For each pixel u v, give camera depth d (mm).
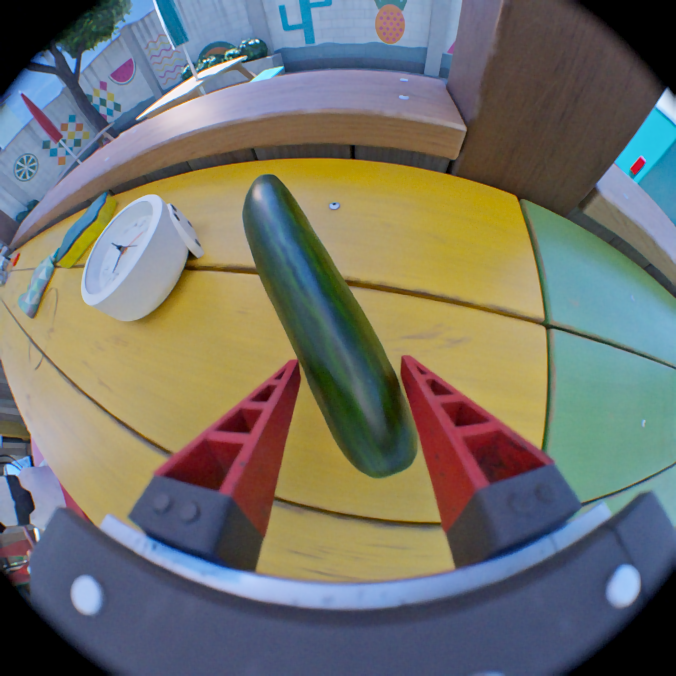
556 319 116
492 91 76
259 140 150
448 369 114
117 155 163
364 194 151
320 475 104
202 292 138
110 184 181
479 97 86
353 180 157
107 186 183
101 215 167
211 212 160
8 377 145
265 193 109
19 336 165
